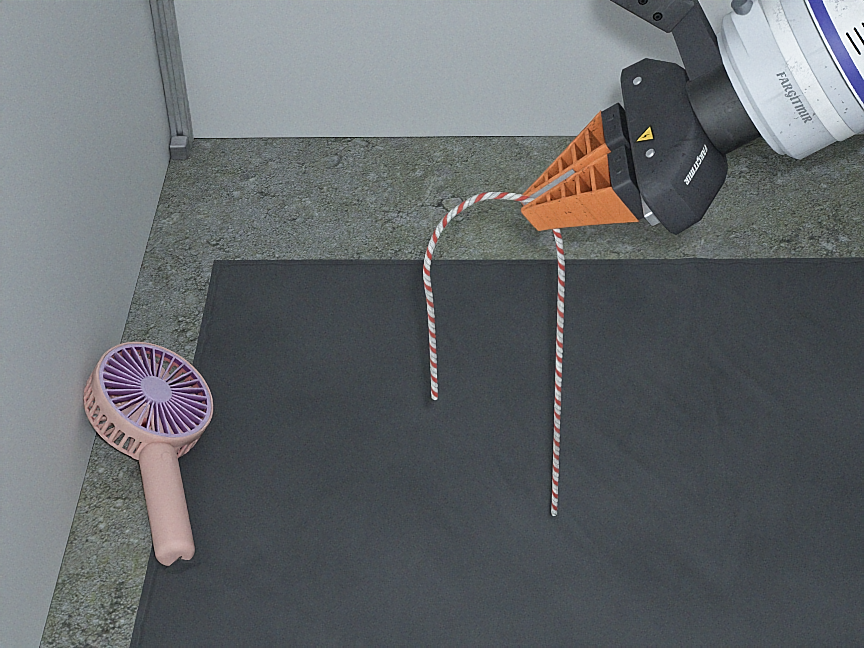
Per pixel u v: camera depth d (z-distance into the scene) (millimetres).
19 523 1161
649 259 1540
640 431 1365
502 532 1283
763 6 897
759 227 1574
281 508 1310
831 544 1263
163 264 1557
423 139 1706
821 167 1647
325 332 1473
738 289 1502
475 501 1309
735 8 891
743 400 1390
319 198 1631
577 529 1283
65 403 1285
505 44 1632
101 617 1231
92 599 1244
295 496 1320
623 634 1203
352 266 1545
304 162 1680
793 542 1266
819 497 1301
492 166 1665
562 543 1273
